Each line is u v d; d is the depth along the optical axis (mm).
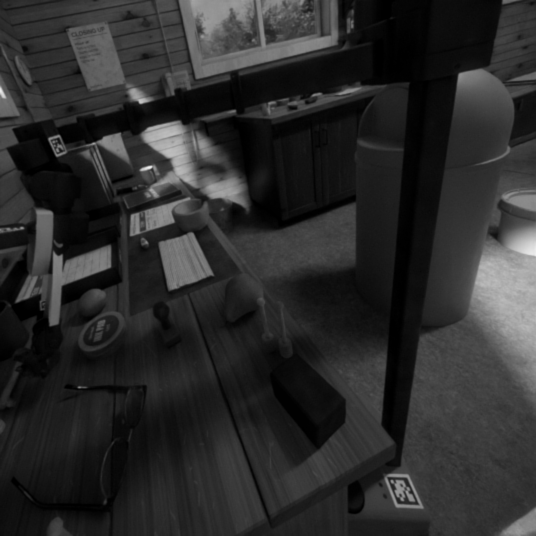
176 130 2173
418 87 337
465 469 759
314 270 1621
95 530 294
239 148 2379
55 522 227
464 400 898
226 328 497
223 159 2372
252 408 367
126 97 1990
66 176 409
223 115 2083
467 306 1133
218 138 2294
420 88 334
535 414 828
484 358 996
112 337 504
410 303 465
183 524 283
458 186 884
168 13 1886
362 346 1140
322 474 293
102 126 428
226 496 295
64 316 635
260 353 437
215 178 2412
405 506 624
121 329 517
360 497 643
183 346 483
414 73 310
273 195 2065
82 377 473
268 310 513
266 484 296
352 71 354
